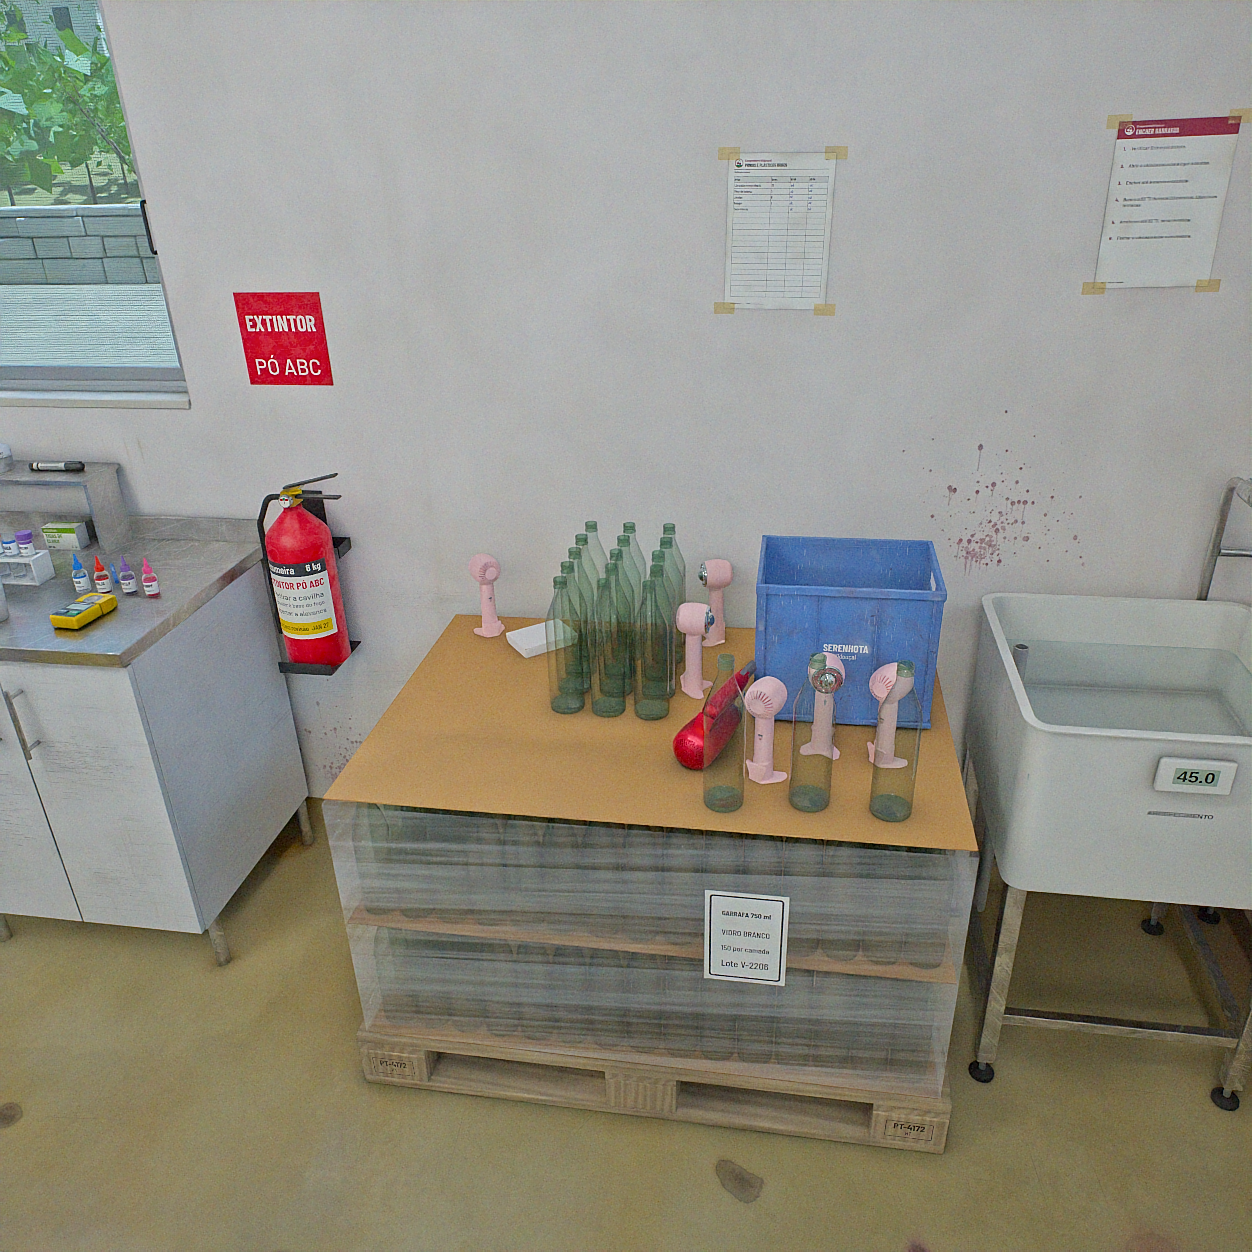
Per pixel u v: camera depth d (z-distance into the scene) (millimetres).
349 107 2082
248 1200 1927
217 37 2063
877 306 2086
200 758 2331
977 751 2194
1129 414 2099
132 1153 2023
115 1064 2220
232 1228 1878
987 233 1992
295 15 2021
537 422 2317
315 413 2397
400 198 2146
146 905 2362
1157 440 2113
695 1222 1864
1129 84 1845
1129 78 1841
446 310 2237
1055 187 1938
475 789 1845
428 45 2006
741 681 1918
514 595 2529
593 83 1988
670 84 1967
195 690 2298
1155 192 1912
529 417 2315
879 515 2283
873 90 1916
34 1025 2325
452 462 2396
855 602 1886
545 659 2292
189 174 2196
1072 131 1893
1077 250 1980
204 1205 1920
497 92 2024
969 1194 1898
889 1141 1979
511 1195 1921
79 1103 2132
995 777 1997
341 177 2146
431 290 2222
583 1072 2141
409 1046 2085
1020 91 1878
